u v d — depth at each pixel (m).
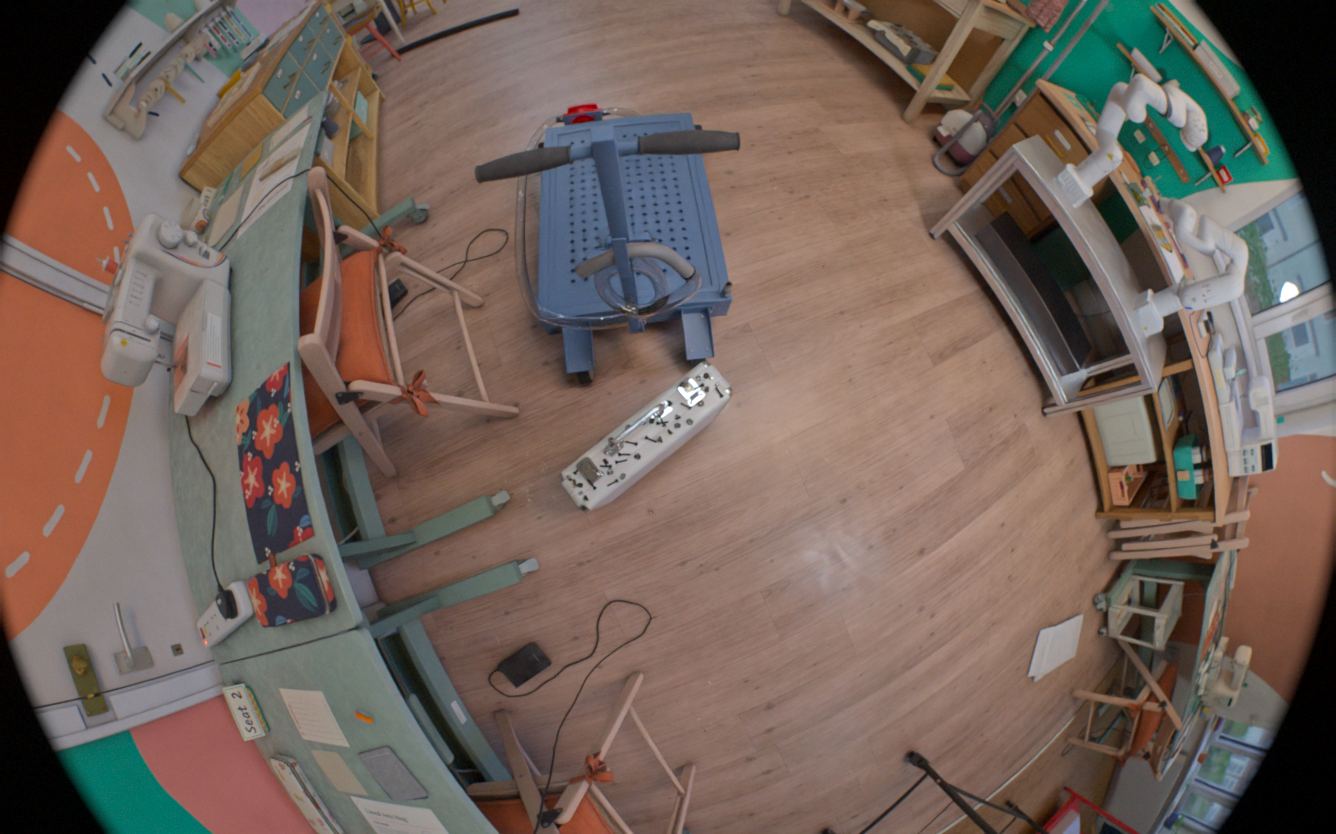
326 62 0.762
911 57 1.110
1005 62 0.829
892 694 1.038
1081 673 0.981
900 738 1.008
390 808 0.342
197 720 0.242
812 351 1.192
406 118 1.392
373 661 0.383
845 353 1.190
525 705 1.054
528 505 1.138
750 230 1.250
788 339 1.197
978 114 1.002
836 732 1.025
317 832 0.311
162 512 0.381
